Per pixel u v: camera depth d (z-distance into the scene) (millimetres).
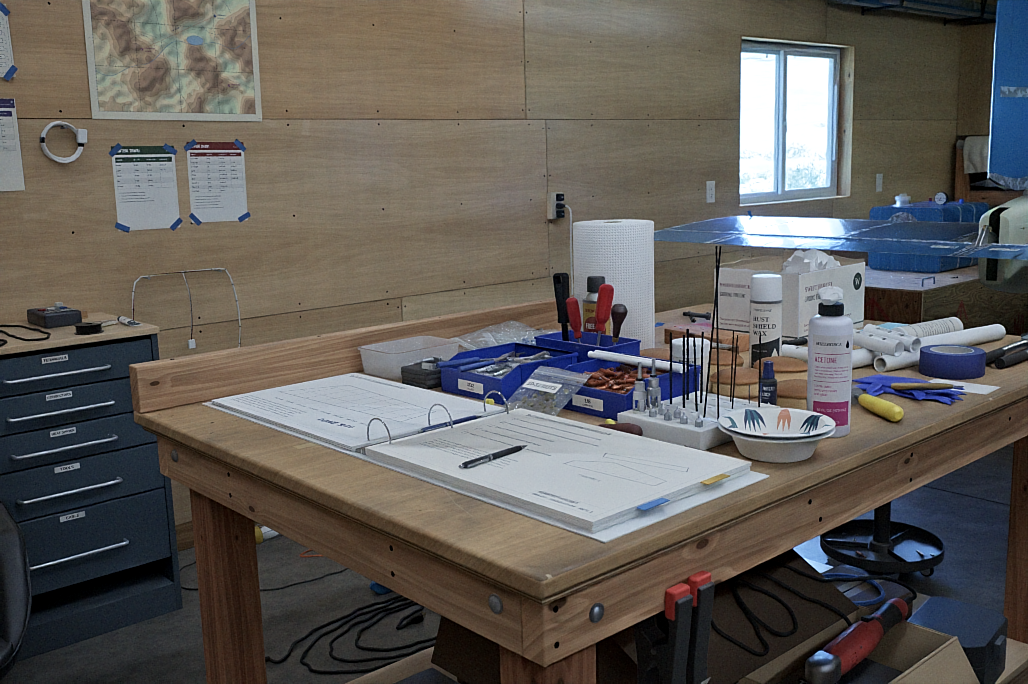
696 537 1316
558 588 1135
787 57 6002
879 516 3277
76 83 3274
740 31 5513
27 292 3245
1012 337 2414
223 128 3619
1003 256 2752
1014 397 1911
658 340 2516
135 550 3086
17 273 3218
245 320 3759
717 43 5395
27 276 3239
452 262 4376
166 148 3487
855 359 2109
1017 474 2328
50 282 3288
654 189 5192
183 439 1792
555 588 1132
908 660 2104
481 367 2001
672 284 5373
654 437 1639
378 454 1562
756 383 1898
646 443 1560
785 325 2427
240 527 1963
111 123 3359
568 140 4750
